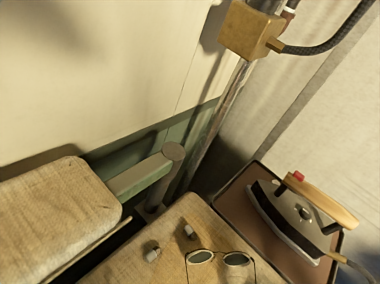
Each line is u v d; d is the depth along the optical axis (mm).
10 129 246
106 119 353
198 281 378
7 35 191
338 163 663
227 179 968
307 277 468
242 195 571
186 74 443
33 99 244
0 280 174
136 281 351
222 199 541
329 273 498
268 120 754
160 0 284
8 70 208
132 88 352
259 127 784
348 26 254
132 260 370
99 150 387
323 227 506
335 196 702
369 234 679
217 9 383
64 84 260
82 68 264
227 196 553
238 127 839
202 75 496
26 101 239
